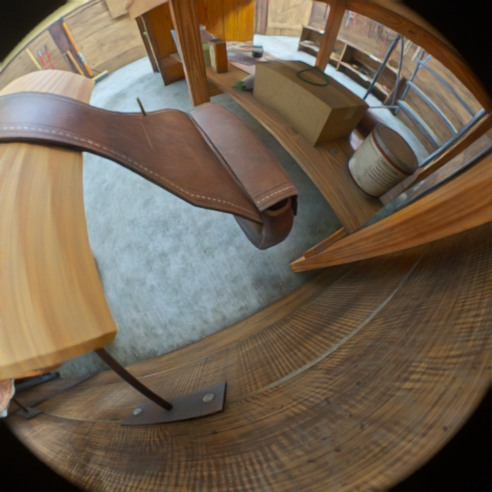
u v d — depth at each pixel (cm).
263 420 11.3
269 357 25.7
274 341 31.4
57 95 5.4
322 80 36.6
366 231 27.2
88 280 5.2
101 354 14.3
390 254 33.0
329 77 37.9
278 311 50.9
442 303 9.1
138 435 11.2
